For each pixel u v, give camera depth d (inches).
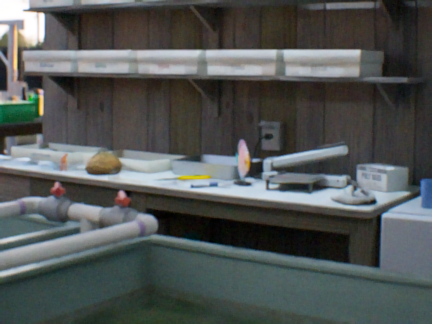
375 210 105.88
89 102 165.30
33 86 1426.21
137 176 134.24
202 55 137.80
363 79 119.43
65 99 169.37
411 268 100.60
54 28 171.20
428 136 123.77
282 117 139.12
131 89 158.79
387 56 127.76
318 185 123.16
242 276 62.53
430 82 123.57
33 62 160.08
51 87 171.80
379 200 110.68
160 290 67.30
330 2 130.57
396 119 126.06
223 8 146.10
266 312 61.24
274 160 127.41
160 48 154.51
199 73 137.54
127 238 60.41
